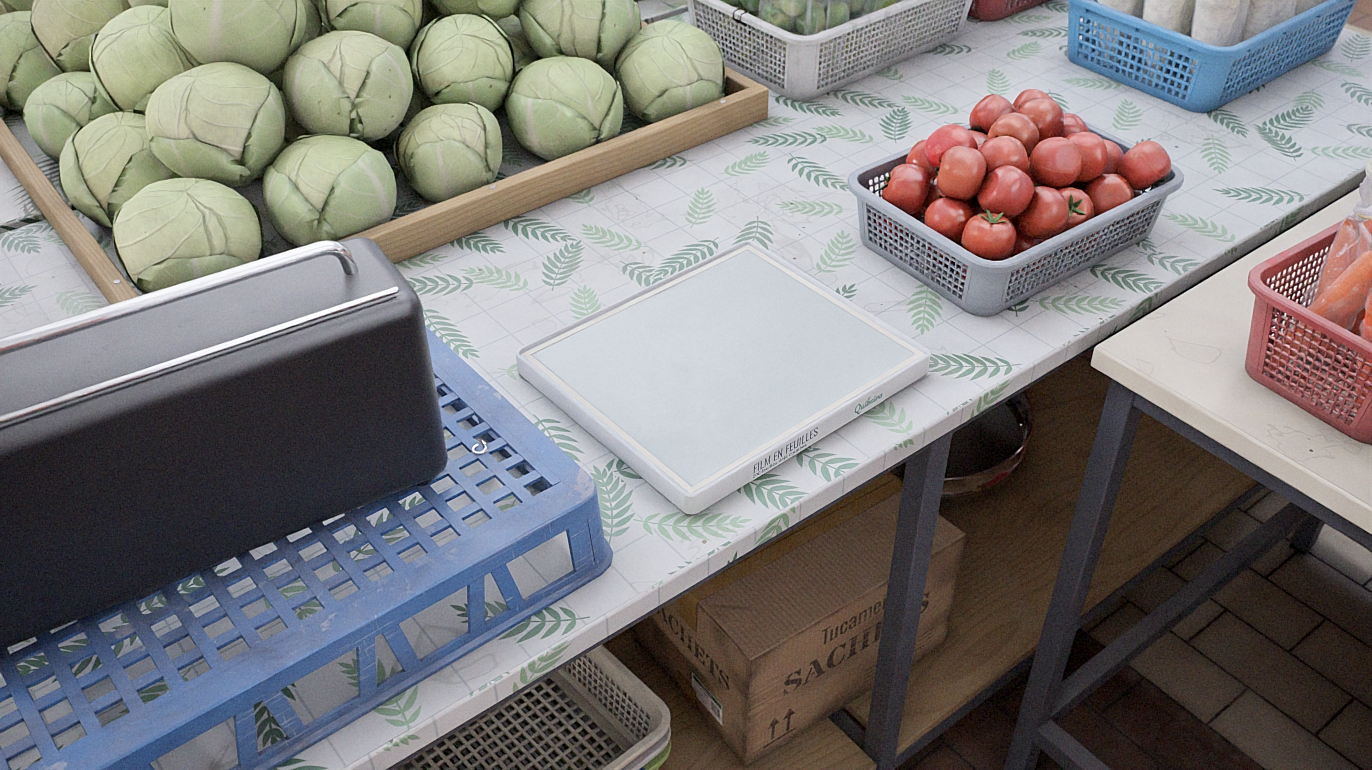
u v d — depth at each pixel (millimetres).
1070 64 2030
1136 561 2124
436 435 1103
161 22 1660
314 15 1752
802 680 1767
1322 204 1737
